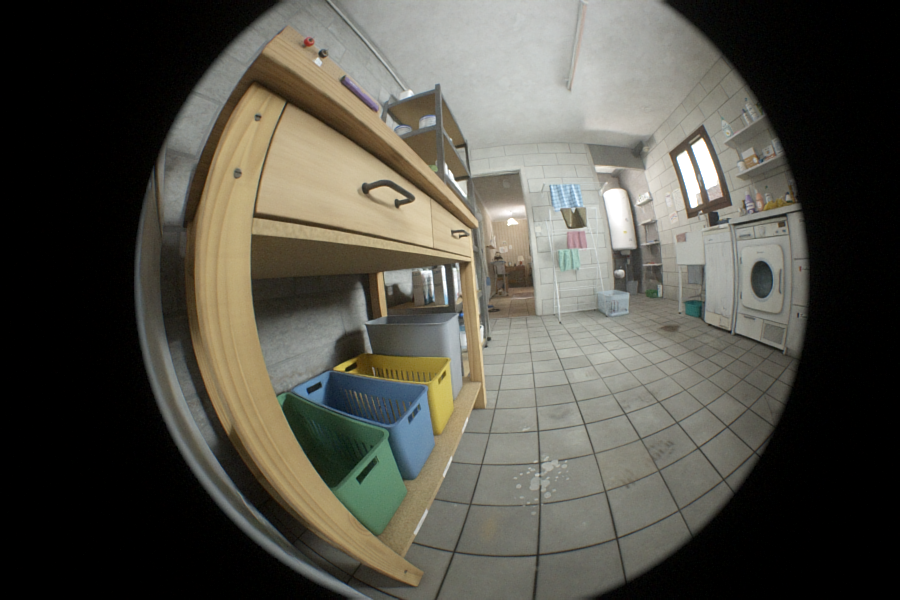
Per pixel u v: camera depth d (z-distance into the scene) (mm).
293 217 157
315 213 188
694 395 523
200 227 56
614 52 800
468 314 999
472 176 3196
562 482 437
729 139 495
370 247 301
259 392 95
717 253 957
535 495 410
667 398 630
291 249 203
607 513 237
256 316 442
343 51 582
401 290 1483
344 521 99
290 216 153
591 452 537
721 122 540
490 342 2145
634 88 1200
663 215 2428
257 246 145
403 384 571
